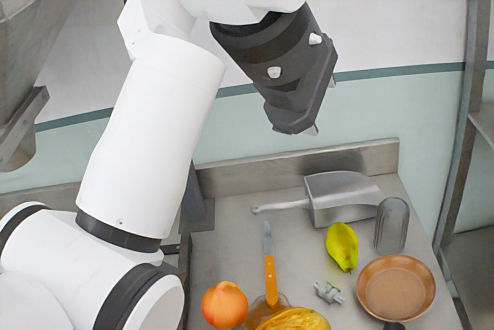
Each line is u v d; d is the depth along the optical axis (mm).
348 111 856
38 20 371
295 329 576
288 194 934
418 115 864
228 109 847
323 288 687
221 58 779
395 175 925
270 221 876
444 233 1036
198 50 263
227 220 897
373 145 884
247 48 329
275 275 761
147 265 243
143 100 259
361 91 828
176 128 264
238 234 860
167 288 231
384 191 890
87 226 258
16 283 202
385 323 601
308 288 725
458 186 934
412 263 704
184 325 674
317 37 348
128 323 205
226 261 806
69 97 812
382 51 773
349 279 724
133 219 255
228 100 834
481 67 738
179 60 259
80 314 210
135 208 255
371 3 712
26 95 500
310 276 746
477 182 992
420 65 790
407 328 618
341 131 886
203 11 315
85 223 259
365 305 657
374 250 766
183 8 322
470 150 867
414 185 988
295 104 413
